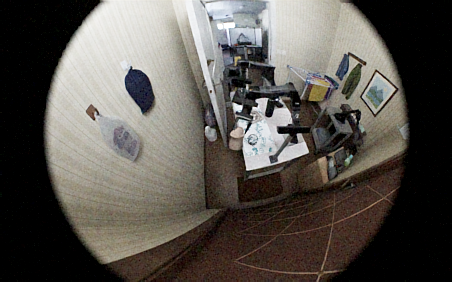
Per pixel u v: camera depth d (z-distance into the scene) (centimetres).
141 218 22.0
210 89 77.0
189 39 89.5
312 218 19.9
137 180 31.2
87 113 8.5
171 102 77.2
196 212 79.4
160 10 23.0
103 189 10.9
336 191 28.1
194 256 11.9
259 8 141.4
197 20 30.4
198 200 95.5
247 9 168.6
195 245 16.1
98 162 12.4
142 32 22.5
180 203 61.4
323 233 7.5
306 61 112.1
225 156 154.2
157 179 46.8
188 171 92.4
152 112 52.0
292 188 111.8
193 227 34.4
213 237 28.3
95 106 11.9
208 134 159.6
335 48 55.2
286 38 84.9
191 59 118.9
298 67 127.9
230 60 378.7
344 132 67.7
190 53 109.8
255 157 72.5
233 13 233.9
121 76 22.6
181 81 97.7
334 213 12.3
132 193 24.8
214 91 83.1
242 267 7.0
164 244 11.1
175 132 81.0
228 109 204.9
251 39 326.3
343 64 55.3
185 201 69.6
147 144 45.2
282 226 26.5
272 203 98.0
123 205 16.7
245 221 49.7
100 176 11.7
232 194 122.7
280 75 149.2
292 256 6.0
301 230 16.0
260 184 124.5
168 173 60.0
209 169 145.8
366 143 45.2
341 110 85.3
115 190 16.4
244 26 308.0
